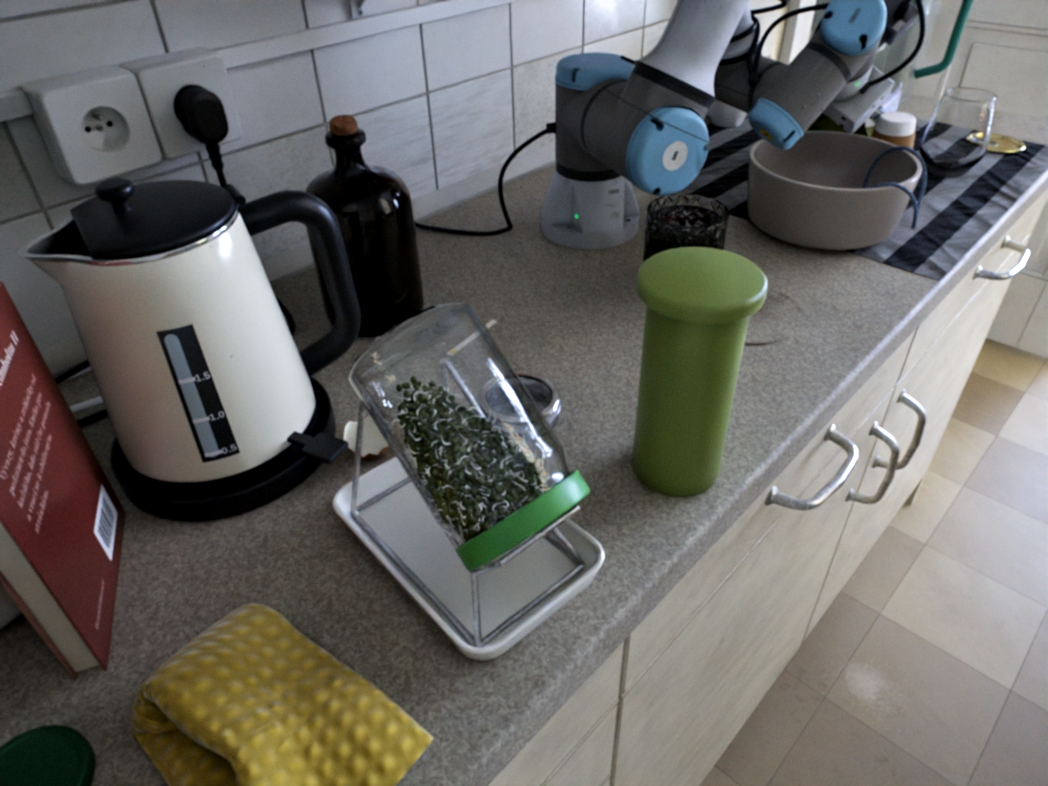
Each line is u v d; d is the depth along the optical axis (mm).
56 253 501
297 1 754
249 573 528
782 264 867
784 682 1405
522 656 470
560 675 460
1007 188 1020
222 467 555
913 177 841
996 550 1641
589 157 857
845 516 1114
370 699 433
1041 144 1148
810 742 1313
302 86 796
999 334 2231
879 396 922
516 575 514
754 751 1303
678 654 721
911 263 859
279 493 582
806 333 752
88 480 514
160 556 542
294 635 473
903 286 820
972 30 1923
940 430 1554
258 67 753
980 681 1397
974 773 1264
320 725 415
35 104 607
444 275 867
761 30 1448
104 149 656
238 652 439
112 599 506
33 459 433
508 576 514
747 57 834
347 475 605
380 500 575
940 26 1956
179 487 560
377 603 505
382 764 405
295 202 552
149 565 536
